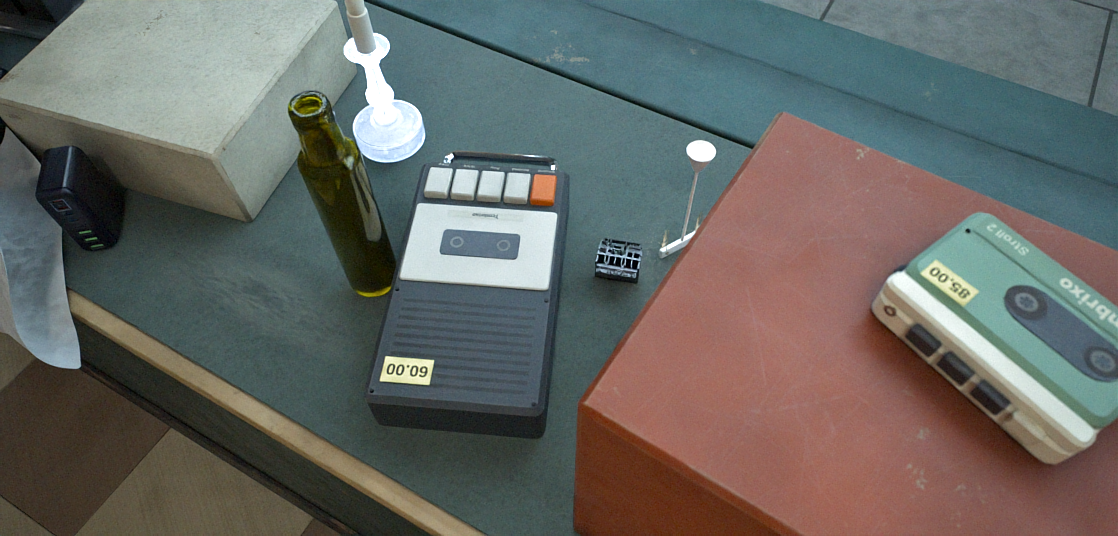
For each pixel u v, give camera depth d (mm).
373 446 616
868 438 367
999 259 389
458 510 586
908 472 358
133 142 684
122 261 720
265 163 737
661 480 384
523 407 573
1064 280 381
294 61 739
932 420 372
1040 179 775
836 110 832
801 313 407
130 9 777
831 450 364
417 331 610
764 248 432
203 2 783
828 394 380
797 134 482
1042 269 385
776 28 911
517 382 584
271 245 730
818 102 839
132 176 741
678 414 375
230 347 668
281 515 1129
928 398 379
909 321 384
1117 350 359
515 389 581
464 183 689
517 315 618
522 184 689
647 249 726
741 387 383
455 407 576
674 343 397
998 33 1746
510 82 859
